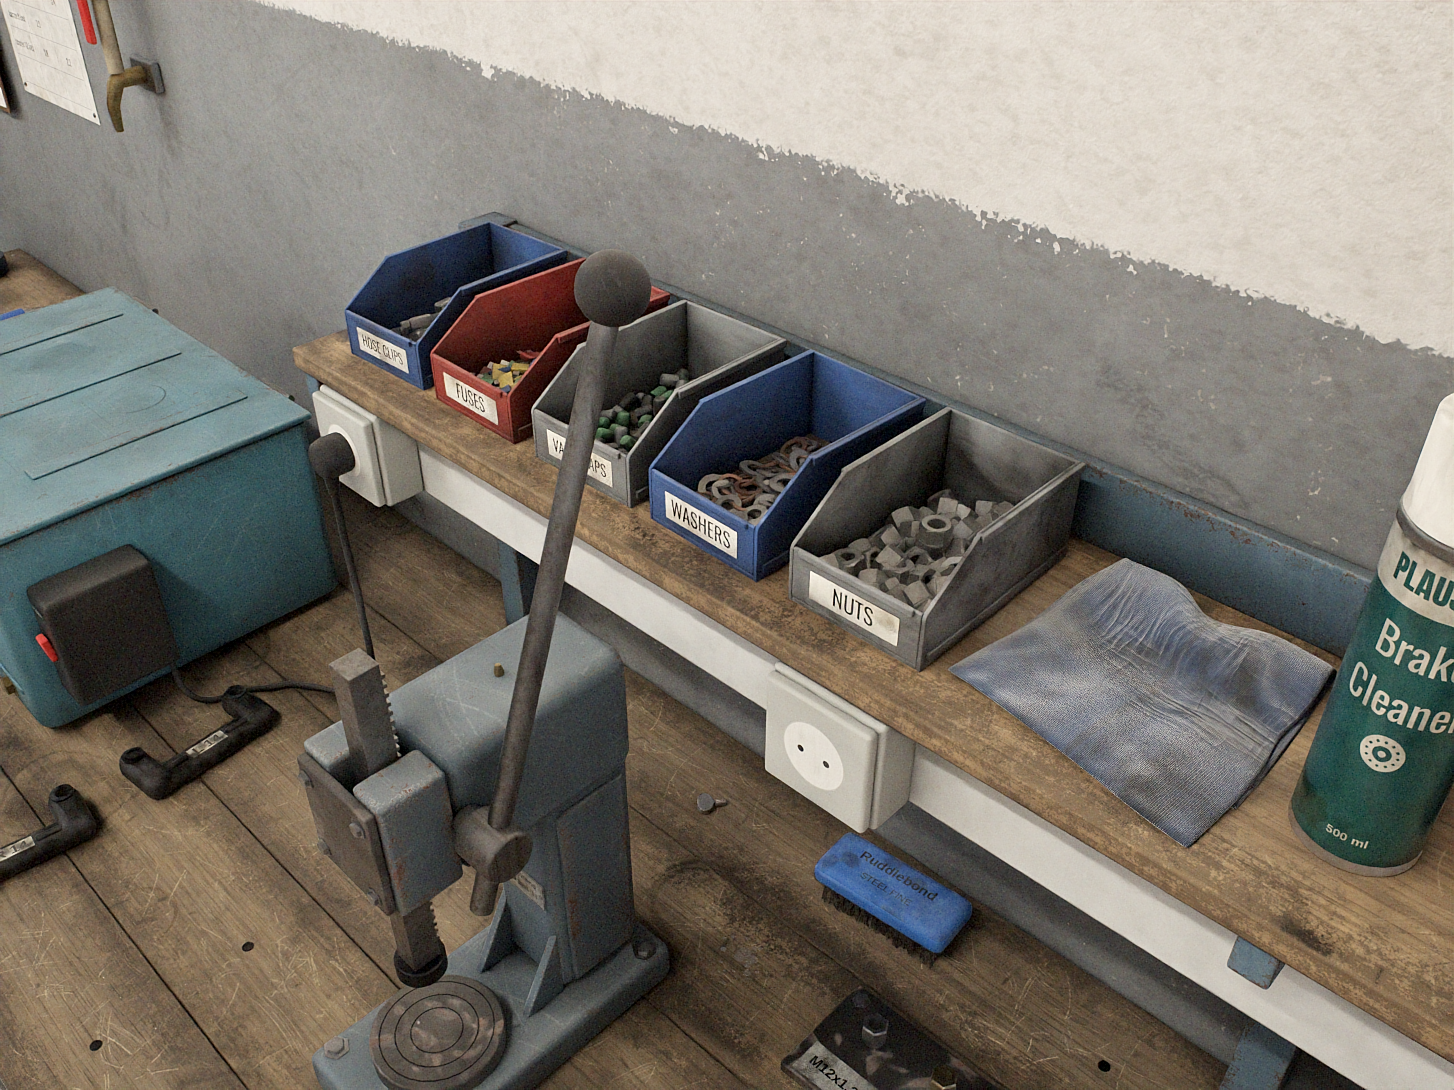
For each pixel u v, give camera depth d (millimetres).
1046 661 744
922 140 837
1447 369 661
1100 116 741
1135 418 811
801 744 791
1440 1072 607
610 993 1003
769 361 945
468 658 856
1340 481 730
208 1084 972
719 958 1077
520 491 923
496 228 1145
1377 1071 635
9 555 1172
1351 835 609
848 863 1102
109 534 1240
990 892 1119
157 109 1672
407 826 769
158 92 1624
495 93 1139
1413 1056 615
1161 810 651
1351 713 586
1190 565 807
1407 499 539
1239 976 677
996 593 784
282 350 1704
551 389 930
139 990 1042
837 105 874
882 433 853
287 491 1377
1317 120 655
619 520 879
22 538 1176
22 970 1056
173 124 1655
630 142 1040
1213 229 721
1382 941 586
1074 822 660
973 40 778
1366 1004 573
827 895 1133
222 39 1462
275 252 1595
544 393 927
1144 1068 989
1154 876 635
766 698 883
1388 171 640
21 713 1322
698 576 826
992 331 863
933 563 798
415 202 1311
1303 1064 939
